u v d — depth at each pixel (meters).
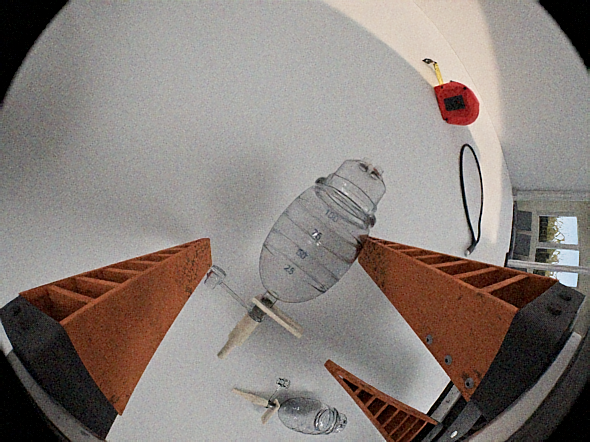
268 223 0.150
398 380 0.244
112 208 0.100
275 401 0.146
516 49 0.212
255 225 0.146
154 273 0.051
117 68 0.087
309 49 0.160
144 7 0.080
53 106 0.059
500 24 0.184
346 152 0.180
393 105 0.213
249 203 0.144
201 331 0.129
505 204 0.536
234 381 0.139
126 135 0.101
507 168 0.597
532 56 0.180
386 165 0.205
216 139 0.131
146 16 0.085
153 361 0.110
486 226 0.388
